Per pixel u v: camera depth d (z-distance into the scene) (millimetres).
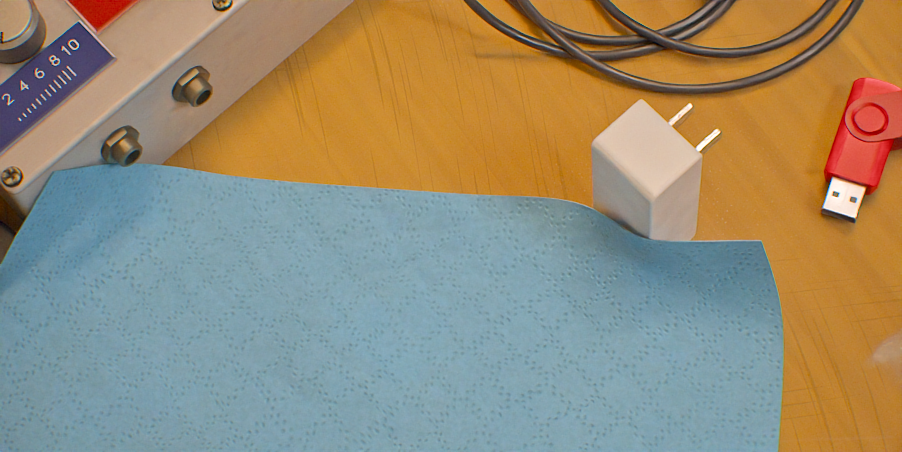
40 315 697
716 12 727
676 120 663
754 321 676
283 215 712
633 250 676
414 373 685
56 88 669
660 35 721
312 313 696
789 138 711
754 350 676
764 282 666
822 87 718
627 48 725
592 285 691
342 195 713
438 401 681
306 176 719
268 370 688
